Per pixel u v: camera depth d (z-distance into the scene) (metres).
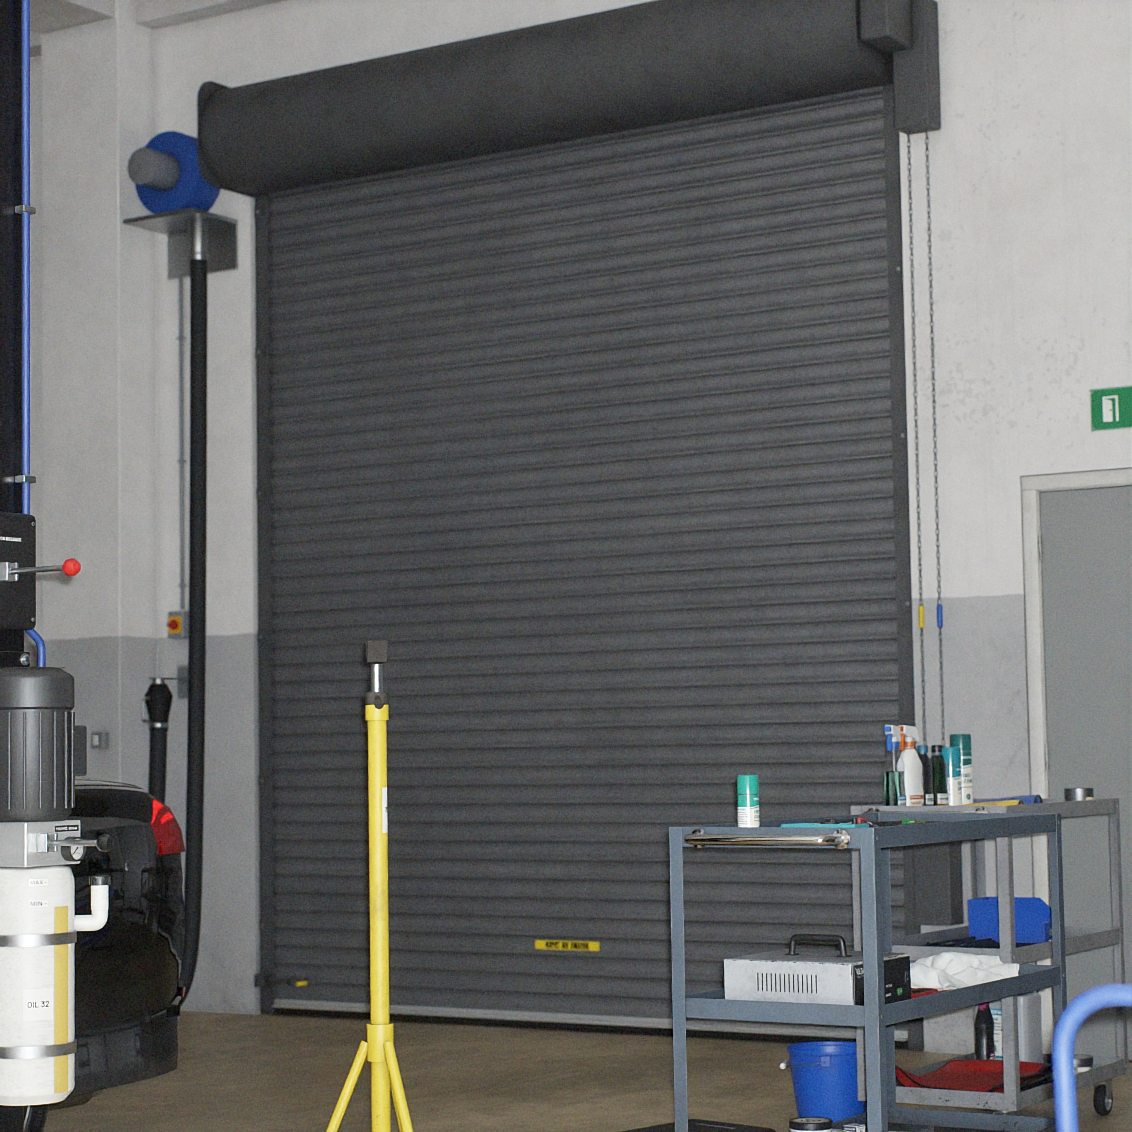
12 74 5.010
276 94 10.313
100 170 10.940
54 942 4.703
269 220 10.771
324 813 10.443
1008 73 8.883
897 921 8.989
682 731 9.524
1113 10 8.682
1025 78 8.846
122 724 10.712
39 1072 4.672
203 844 10.721
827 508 9.240
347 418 10.487
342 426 10.503
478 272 10.147
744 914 9.335
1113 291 8.625
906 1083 6.804
